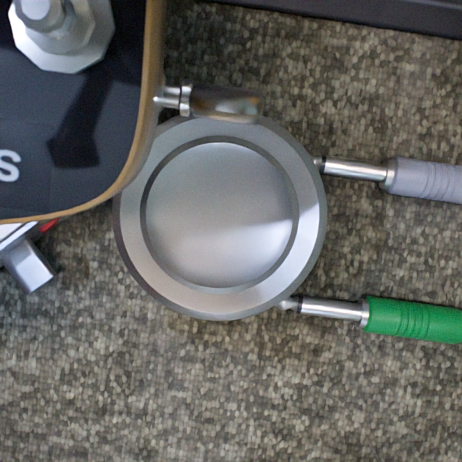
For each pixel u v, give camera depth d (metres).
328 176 0.181
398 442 0.192
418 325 0.174
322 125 0.179
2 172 0.079
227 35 0.176
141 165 0.088
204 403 0.191
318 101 0.178
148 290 0.141
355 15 0.172
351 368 0.189
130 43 0.074
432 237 0.183
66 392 0.191
